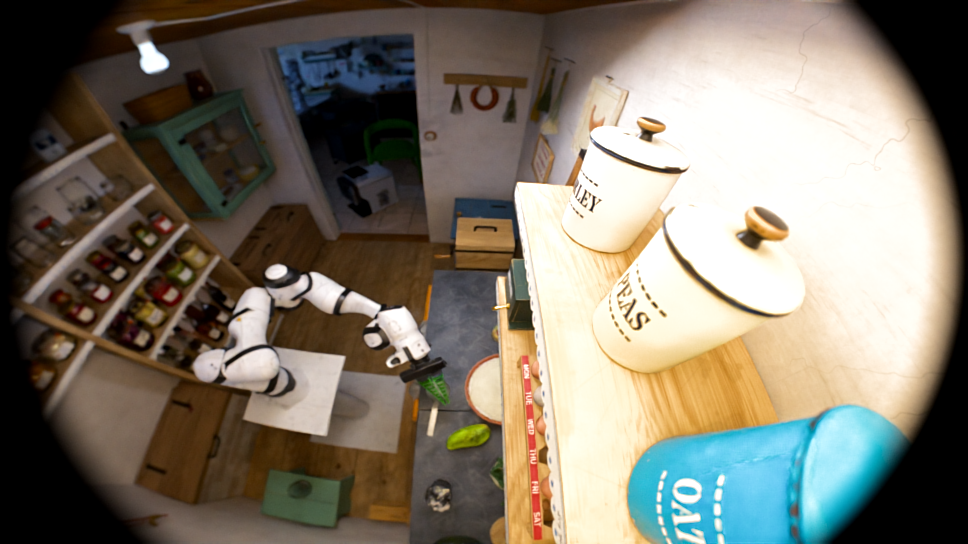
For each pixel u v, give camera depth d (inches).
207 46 38.65
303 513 32.74
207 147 44.06
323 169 134.29
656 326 6.81
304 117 186.22
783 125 7.72
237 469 40.02
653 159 8.80
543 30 43.63
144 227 31.42
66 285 23.00
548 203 15.70
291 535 27.16
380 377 63.88
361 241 97.61
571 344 9.60
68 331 18.56
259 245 64.89
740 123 9.82
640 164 8.87
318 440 50.85
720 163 11.44
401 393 61.54
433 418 31.61
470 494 25.45
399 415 57.64
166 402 38.42
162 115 30.45
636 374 8.79
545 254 12.75
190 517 23.03
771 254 5.30
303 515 32.48
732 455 3.87
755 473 3.06
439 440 29.98
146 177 29.64
